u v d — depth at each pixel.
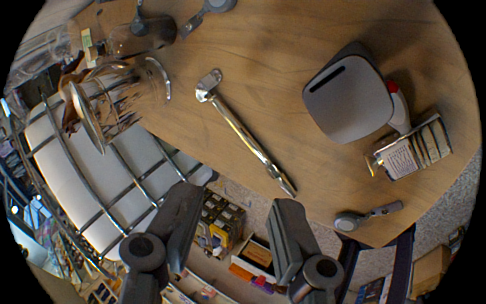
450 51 0.055
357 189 0.164
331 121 0.057
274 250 0.059
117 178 0.758
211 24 0.155
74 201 0.592
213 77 0.189
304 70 0.136
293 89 0.151
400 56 0.085
